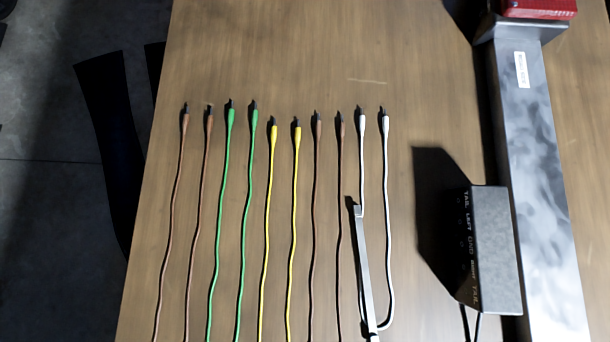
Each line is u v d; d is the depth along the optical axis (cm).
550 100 41.9
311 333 33.7
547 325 32.6
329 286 35.3
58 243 116.4
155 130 39.2
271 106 40.5
